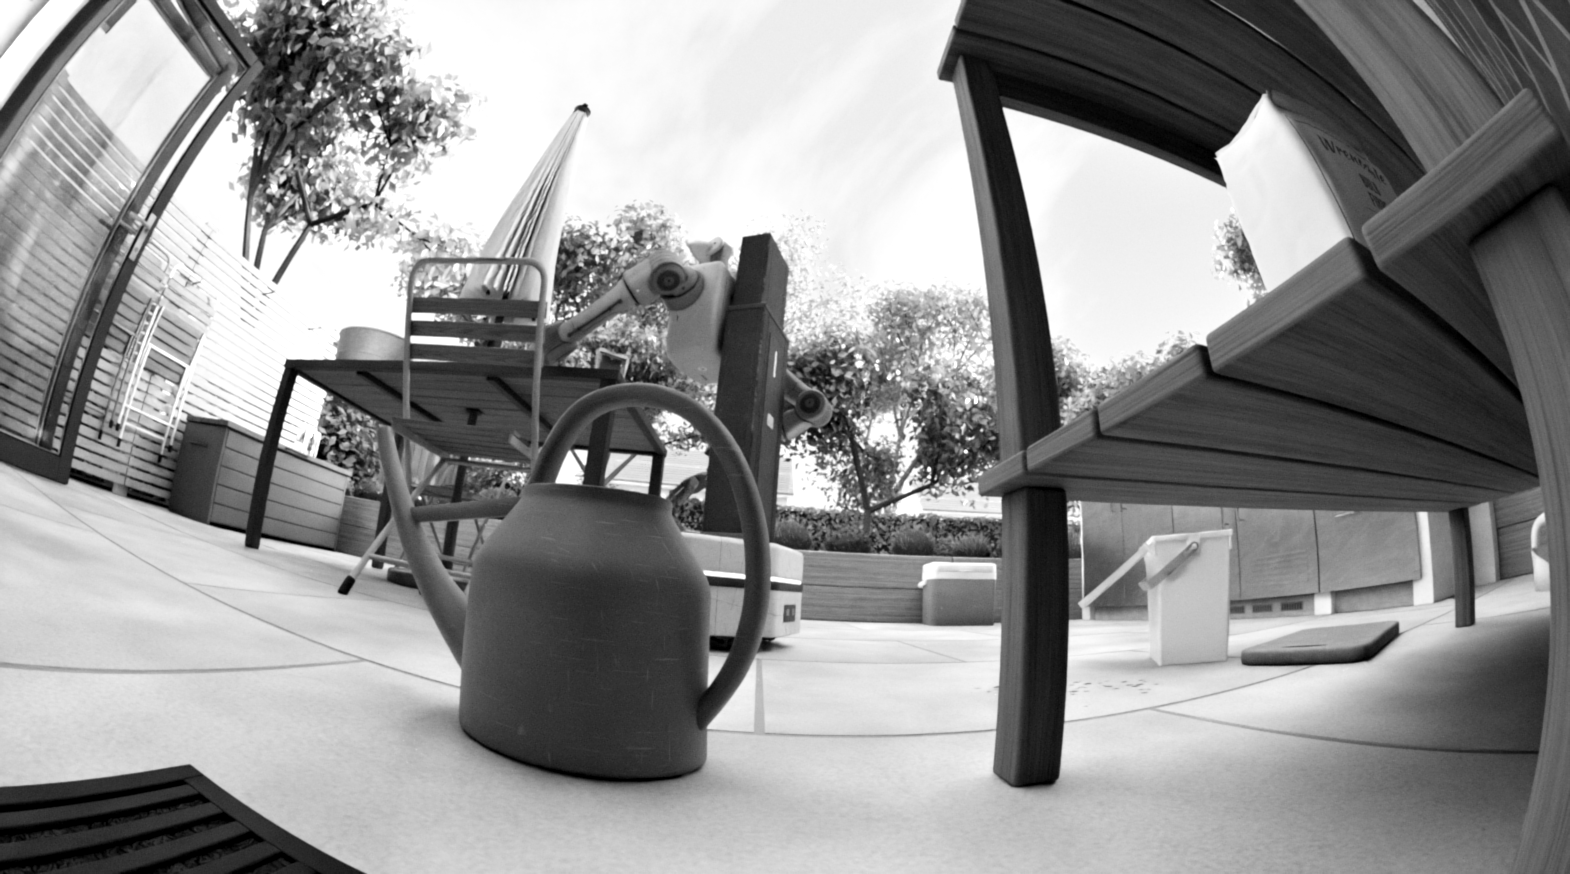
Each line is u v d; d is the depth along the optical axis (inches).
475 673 12.15
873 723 20.27
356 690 12.38
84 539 10.51
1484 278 2.19
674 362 59.16
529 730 11.19
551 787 9.99
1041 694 12.69
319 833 4.58
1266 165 7.89
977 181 18.63
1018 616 13.58
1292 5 11.44
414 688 14.89
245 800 4.12
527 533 13.31
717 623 43.00
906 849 8.70
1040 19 17.41
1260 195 8.31
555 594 12.30
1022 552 13.89
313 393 109.99
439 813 7.07
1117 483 13.66
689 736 12.78
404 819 6.32
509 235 74.51
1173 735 14.50
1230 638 41.91
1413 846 3.08
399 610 33.47
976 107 18.89
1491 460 8.47
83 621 4.60
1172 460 11.14
